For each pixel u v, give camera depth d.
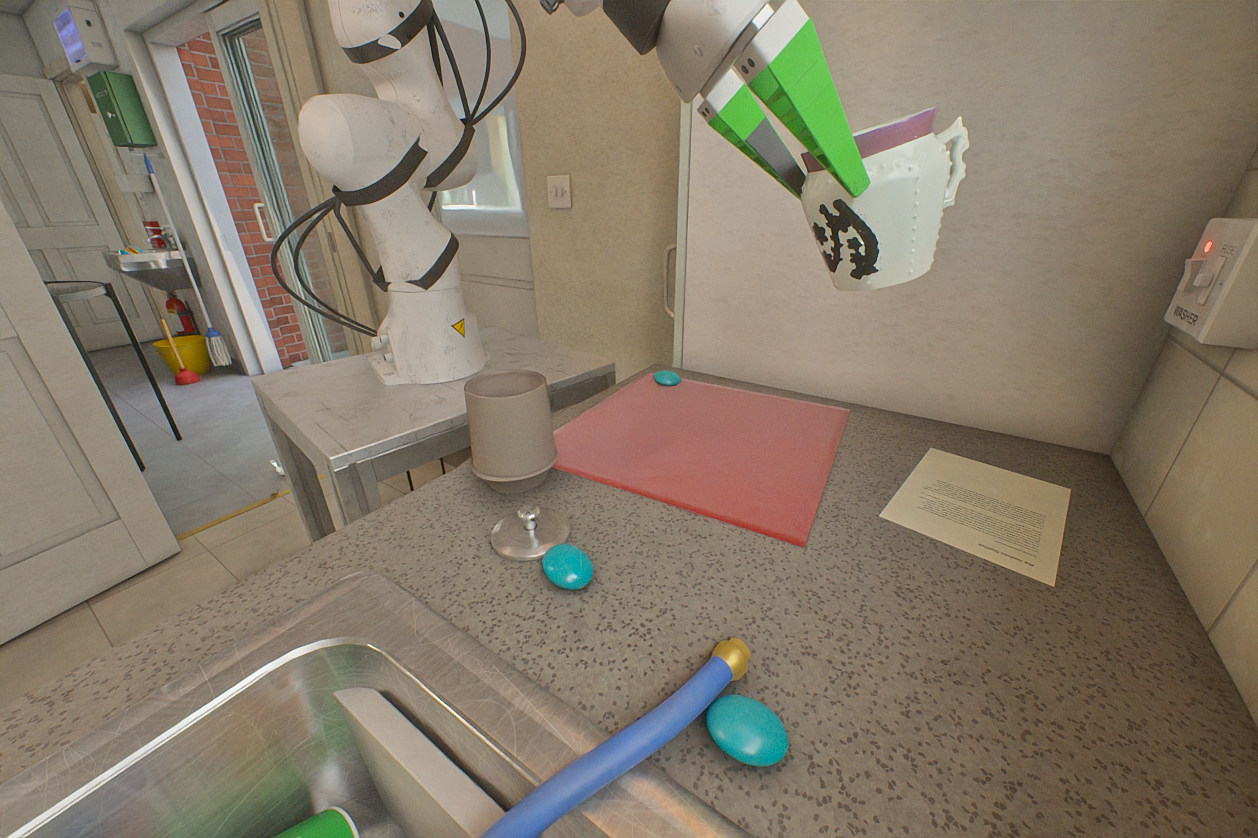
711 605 0.337
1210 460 0.357
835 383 0.675
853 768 0.240
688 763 0.242
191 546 1.741
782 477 0.489
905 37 0.506
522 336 0.989
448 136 0.669
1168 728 0.257
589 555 0.384
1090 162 0.463
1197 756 0.244
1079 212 0.479
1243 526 0.307
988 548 0.390
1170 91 0.421
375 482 0.570
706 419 0.618
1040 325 0.527
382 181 0.602
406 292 0.692
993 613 0.329
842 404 0.665
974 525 0.417
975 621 0.323
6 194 3.483
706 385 0.731
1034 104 0.470
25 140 3.496
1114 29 0.426
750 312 0.708
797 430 0.588
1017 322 0.537
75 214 3.769
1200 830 0.216
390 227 0.647
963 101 0.498
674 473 0.497
